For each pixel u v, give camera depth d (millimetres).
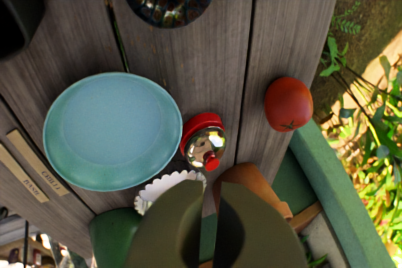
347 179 564
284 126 252
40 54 135
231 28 195
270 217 91
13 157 177
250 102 279
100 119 199
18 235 1600
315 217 643
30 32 91
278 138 378
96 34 149
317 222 635
